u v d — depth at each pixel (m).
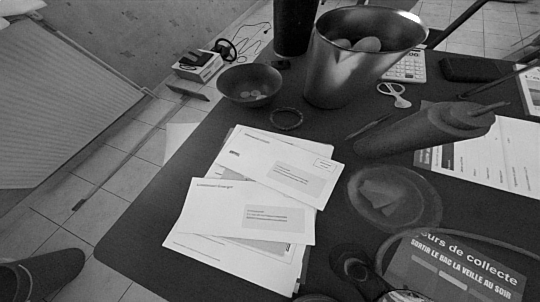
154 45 1.154
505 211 0.239
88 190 1.003
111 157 1.105
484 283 0.203
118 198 0.971
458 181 0.262
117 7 0.889
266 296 0.207
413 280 0.207
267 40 1.658
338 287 0.208
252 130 0.320
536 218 0.233
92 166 1.080
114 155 1.111
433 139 0.159
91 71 0.864
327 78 0.243
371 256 0.221
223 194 0.262
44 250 0.860
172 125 1.118
